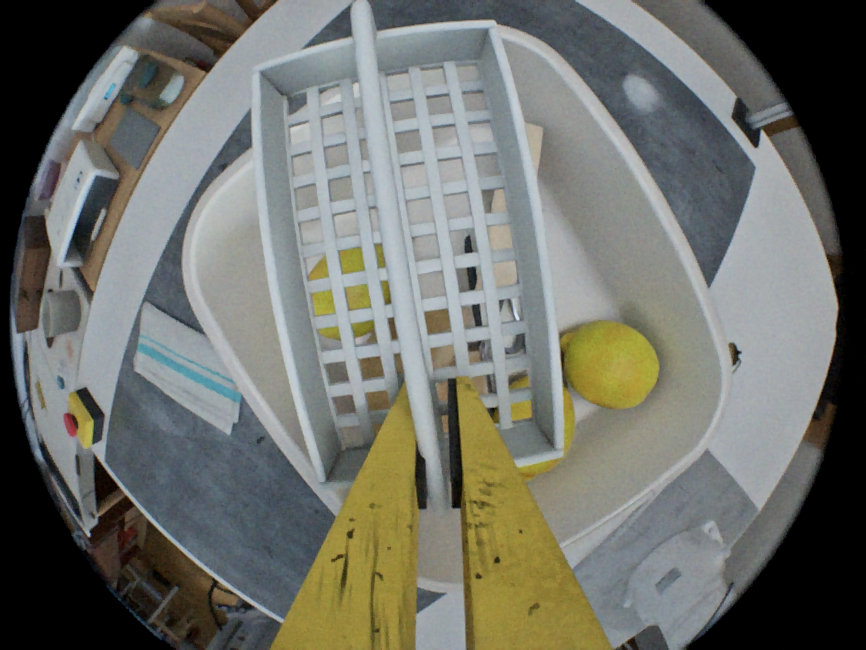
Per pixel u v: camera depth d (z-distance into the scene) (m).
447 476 0.095
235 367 0.224
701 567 0.270
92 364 0.381
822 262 0.306
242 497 0.380
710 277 0.326
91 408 0.367
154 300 0.359
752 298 0.328
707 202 0.317
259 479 0.375
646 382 0.265
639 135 0.315
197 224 0.216
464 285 0.338
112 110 0.401
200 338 0.349
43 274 0.432
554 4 0.300
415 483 0.069
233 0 0.601
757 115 0.253
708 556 0.281
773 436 0.343
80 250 0.421
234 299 0.255
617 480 0.248
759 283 0.325
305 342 0.104
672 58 0.300
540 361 0.103
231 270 0.262
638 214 0.222
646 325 0.292
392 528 0.055
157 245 0.356
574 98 0.202
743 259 0.324
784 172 0.300
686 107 0.305
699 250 0.324
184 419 0.373
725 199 0.315
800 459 0.624
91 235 0.417
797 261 0.314
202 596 1.415
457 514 0.322
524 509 0.057
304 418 0.094
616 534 0.356
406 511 0.058
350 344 0.112
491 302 0.110
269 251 0.088
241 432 0.369
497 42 0.079
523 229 0.098
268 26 0.321
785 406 0.337
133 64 0.370
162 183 0.348
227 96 0.334
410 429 0.078
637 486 0.230
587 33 0.303
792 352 0.329
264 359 0.251
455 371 0.114
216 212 0.225
